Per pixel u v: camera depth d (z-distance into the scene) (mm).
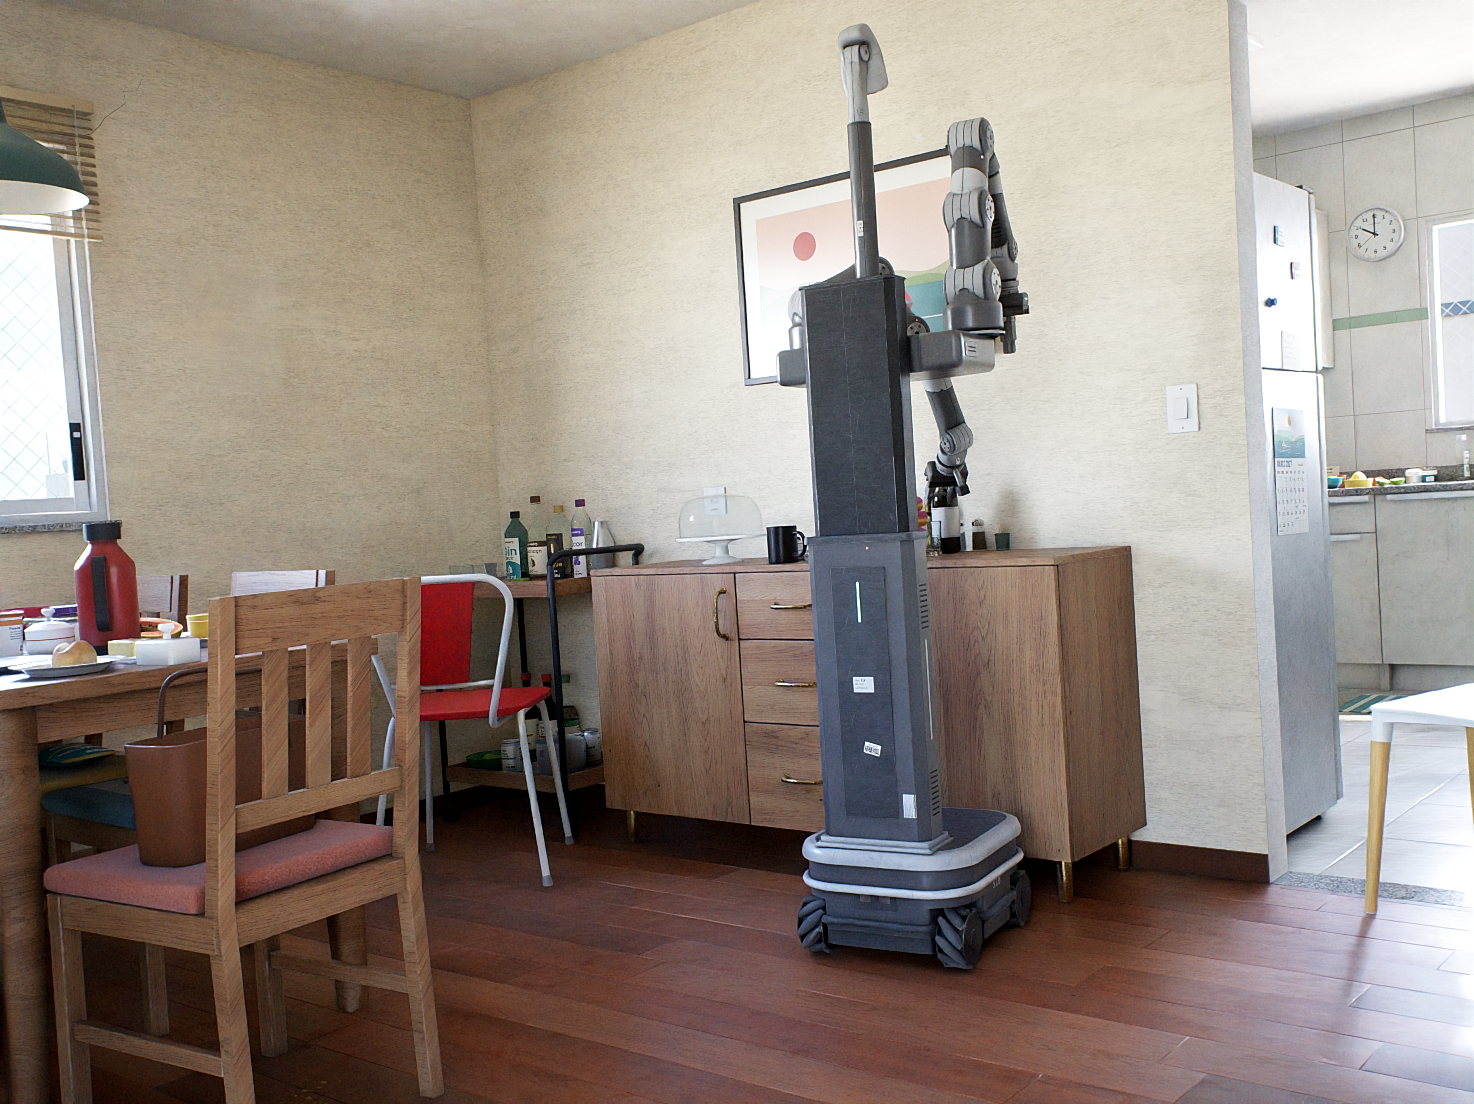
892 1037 2671
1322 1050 2503
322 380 4606
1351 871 3576
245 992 3183
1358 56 5757
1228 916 3273
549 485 4991
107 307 4074
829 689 3092
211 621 2180
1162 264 3576
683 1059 2630
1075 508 3764
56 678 2574
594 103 4733
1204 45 3477
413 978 2535
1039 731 3405
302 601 2308
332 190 4655
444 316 4991
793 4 4213
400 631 2497
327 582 3251
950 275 3122
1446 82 6258
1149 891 3503
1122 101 3612
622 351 4732
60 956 2442
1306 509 3997
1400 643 6253
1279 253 3884
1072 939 3175
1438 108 6546
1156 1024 2660
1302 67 5855
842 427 3053
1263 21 5218
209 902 2227
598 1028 2813
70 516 3991
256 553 4410
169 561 4194
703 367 4520
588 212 4784
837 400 3055
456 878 4056
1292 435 3925
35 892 2515
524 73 4840
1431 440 6652
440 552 4951
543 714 4303
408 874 2528
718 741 4033
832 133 4158
